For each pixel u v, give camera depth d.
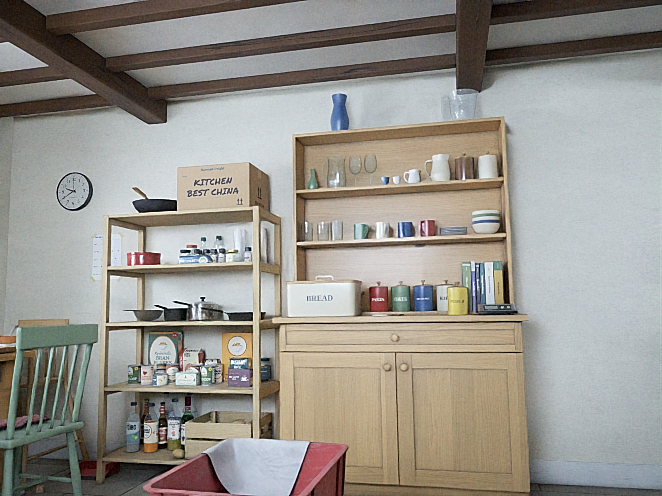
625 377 2.892
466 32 2.480
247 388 2.962
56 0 2.441
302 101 3.440
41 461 3.508
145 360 3.501
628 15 2.644
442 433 2.633
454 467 2.607
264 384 3.106
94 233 3.672
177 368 3.236
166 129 3.630
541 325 3.007
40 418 2.298
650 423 2.846
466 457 2.599
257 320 2.924
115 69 3.014
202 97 3.588
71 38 2.726
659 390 2.851
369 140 3.279
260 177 3.232
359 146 3.302
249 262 2.967
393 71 3.081
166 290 3.517
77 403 2.489
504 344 2.611
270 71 3.209
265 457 1.602
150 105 3.431
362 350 2.748
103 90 3.071
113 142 3.709
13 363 2.741
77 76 2.882
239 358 3.166
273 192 3.423
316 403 2.780
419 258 3.159
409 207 3.200
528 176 3.098
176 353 3.339
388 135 3.189
